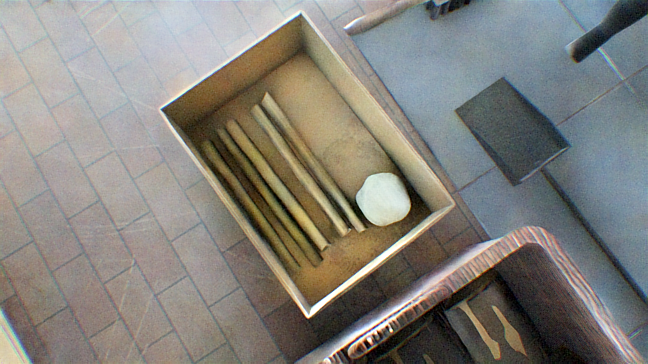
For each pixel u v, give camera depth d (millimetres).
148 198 723
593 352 554
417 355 609
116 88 754
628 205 723
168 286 700
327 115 745
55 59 761
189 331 689
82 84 754
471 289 645
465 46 766
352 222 710
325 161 732
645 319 693
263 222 702
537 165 719
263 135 738
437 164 737
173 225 716
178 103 643
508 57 764
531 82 757
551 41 769
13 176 727
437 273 626
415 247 714
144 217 718
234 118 743
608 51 768
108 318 691
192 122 723
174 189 726
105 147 736
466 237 718
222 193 624
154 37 770
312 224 697
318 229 698
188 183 728
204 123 741
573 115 754
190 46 768
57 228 714
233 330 690
